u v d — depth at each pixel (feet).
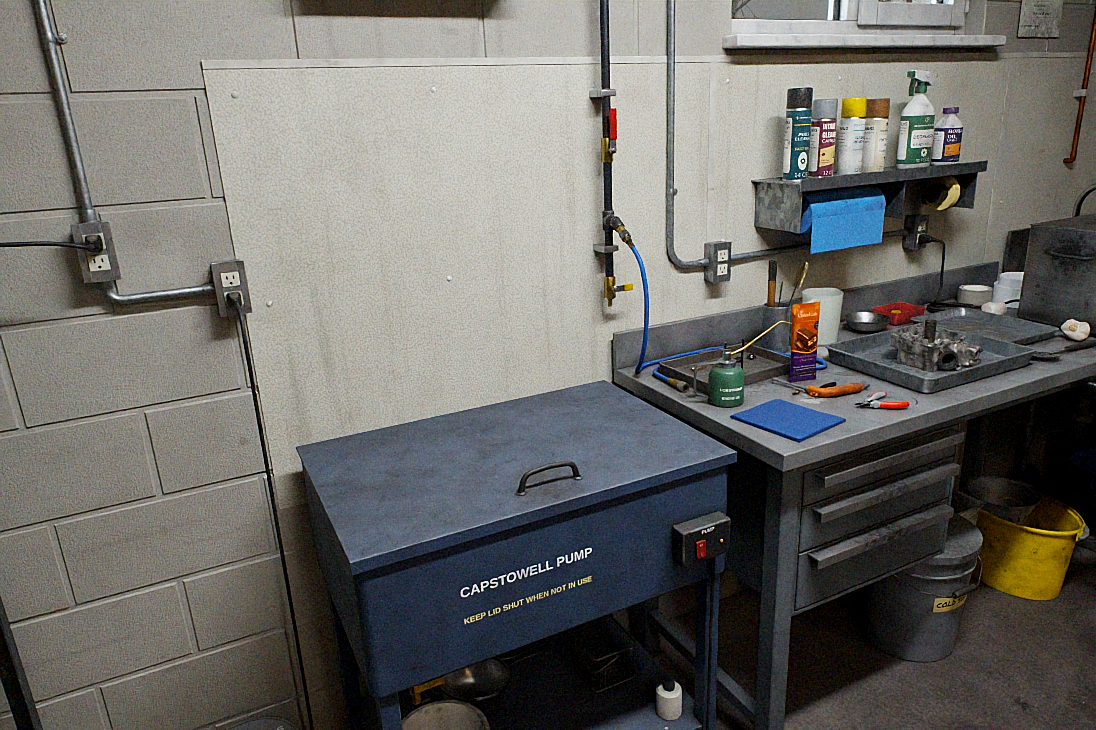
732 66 6.543
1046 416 10.321
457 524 4.331
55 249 4.671
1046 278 7.228
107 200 4.728
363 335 5.684
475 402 6.263
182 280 5.038
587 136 6.093
